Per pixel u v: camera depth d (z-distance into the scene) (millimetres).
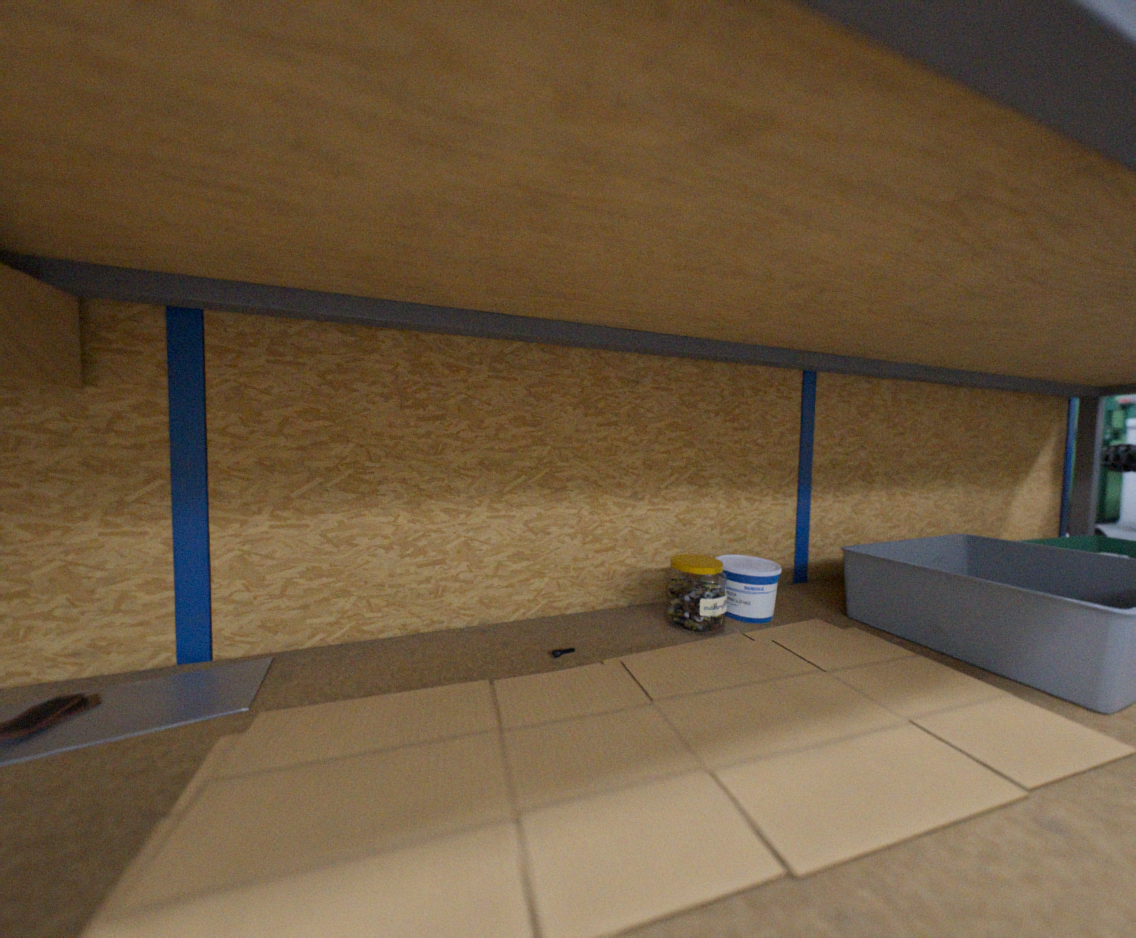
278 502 578
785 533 899
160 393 528
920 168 291
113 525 519
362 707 434
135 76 224
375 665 528
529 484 699
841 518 955
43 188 322
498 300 552
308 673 508
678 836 291
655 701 449
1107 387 1174
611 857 275
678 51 208
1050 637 470
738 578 671
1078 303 545
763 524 877
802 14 190
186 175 305
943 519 1083
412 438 633
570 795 325
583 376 722
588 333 649
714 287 503
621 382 747
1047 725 414
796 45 204
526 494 698
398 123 255
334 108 244
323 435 592
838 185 310
